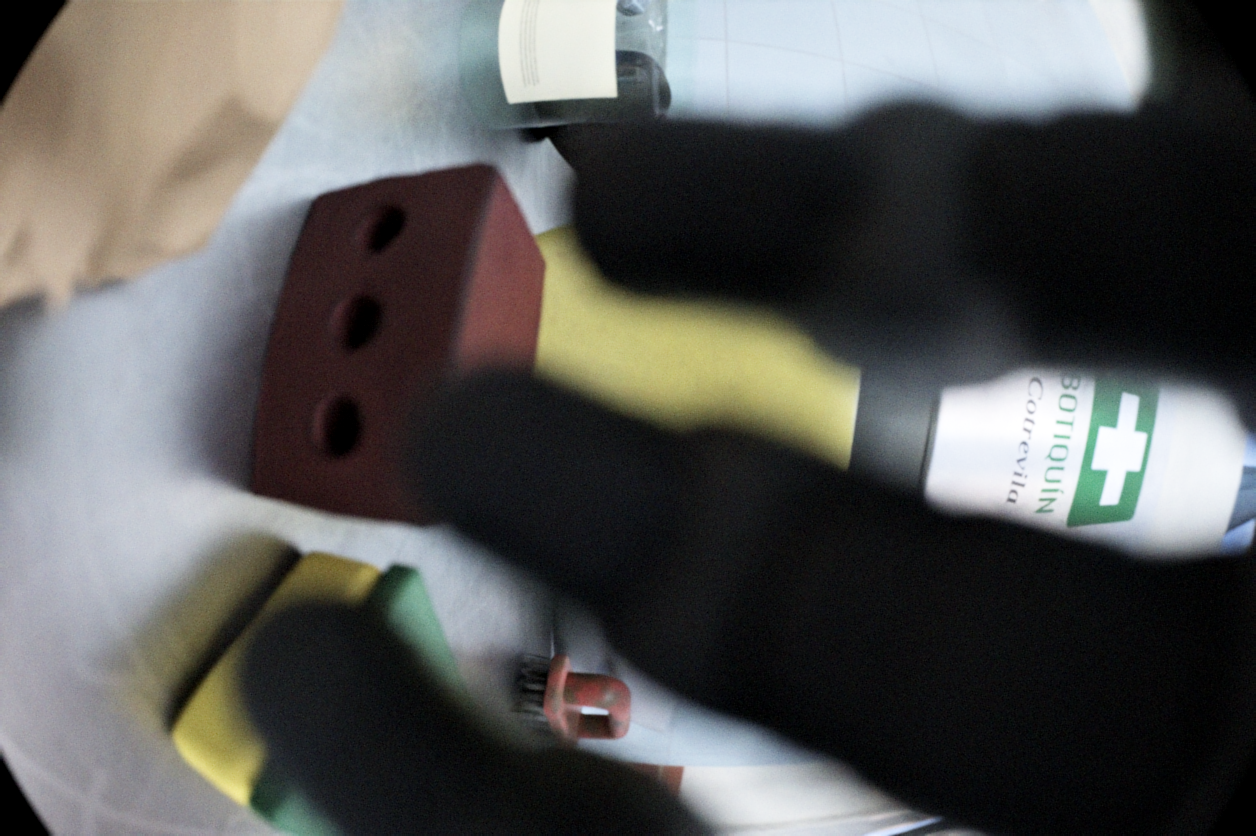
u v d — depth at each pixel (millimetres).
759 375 161
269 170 62
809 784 738
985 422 296
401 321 73
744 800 759
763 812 771
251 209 61
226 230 56
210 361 59
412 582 84
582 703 263
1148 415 270
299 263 77
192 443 55
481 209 75
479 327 81
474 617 205
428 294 73
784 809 766
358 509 69
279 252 73
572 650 369
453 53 120
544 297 179
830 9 350
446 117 131
